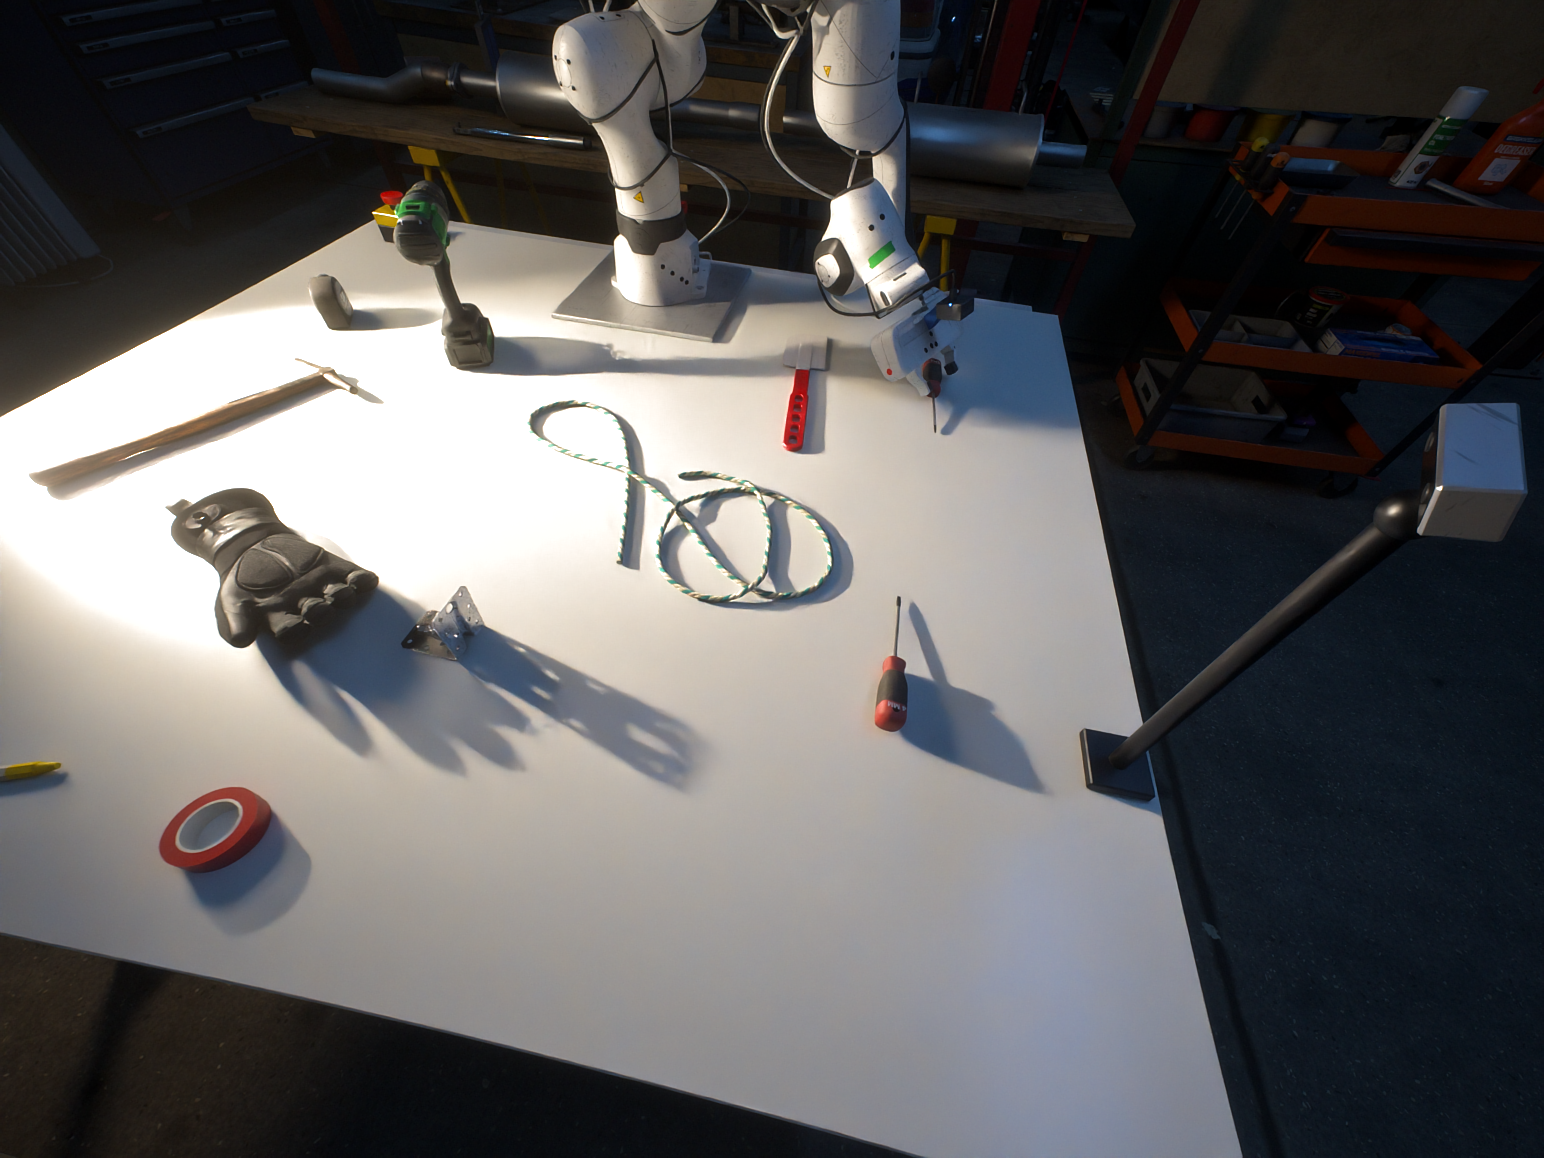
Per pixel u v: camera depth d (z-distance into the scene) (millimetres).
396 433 859
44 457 785
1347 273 2122
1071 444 935
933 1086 429
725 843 526
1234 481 2139
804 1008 453
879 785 568
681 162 1638
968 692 638
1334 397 2181
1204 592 1787
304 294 1093
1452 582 1869
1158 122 1936
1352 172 1670
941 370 1006
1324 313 1899
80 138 2525
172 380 905
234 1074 992
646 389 965
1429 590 1842
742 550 751
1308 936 1208
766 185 1591
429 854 507
